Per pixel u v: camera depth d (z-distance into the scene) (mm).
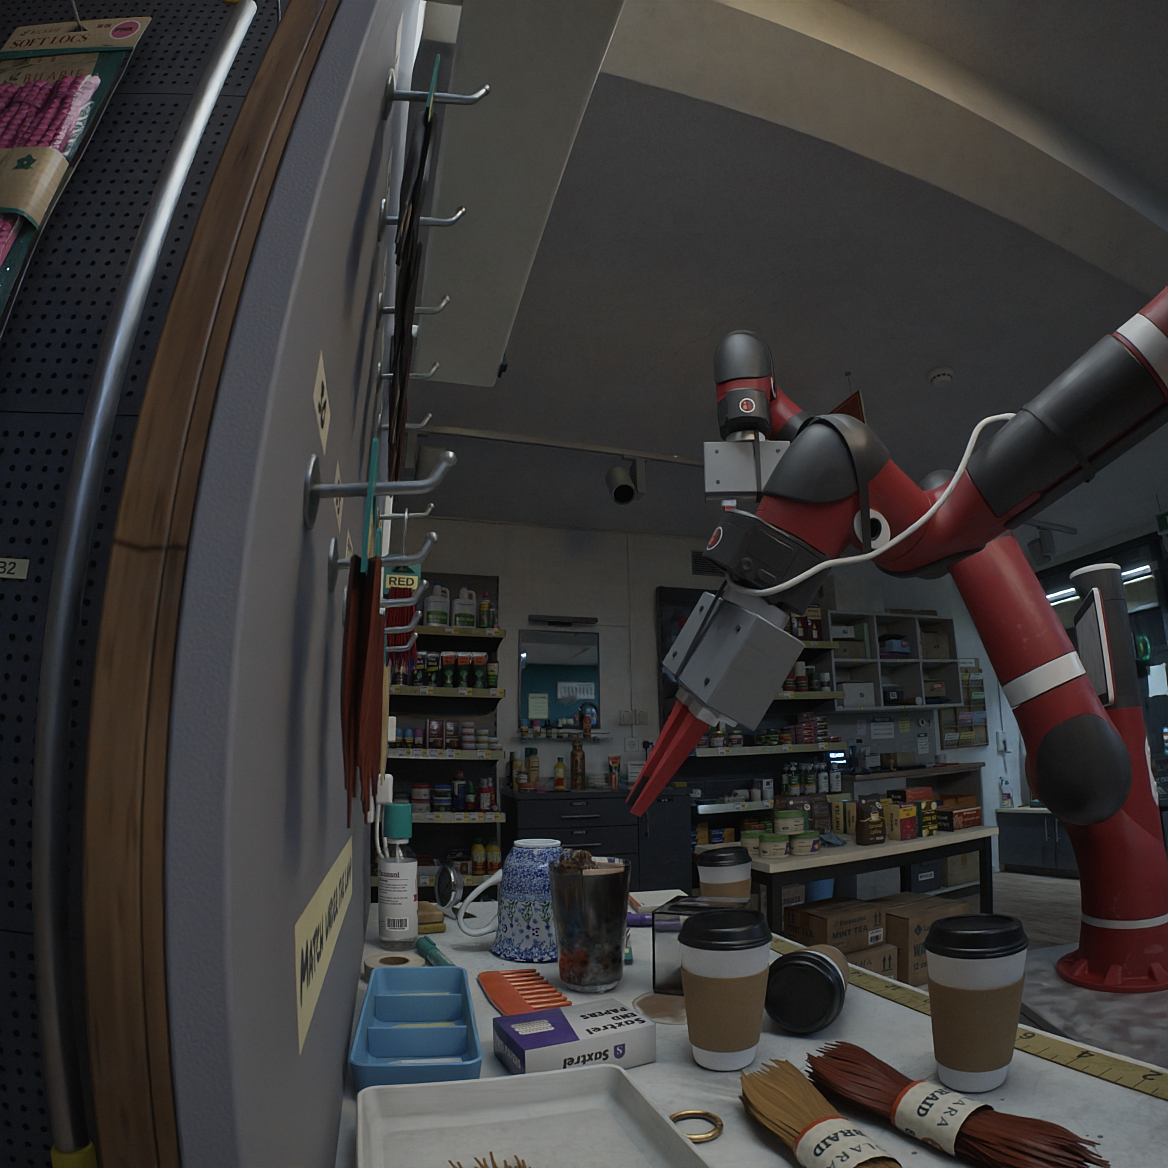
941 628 4513
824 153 1401
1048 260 1666
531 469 3265
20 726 388
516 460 3161
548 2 333
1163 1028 539
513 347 2253
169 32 557
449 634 3241
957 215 1550
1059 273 1713
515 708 3740
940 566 593
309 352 202
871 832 2042
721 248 1764
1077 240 1324
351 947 491
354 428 394
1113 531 4102
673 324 2130
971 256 1701
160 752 131
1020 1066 332
